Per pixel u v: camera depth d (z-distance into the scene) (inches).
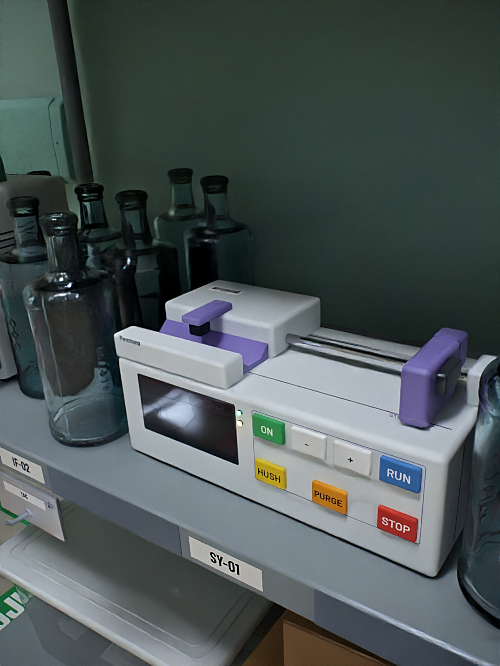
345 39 24.69
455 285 25.72
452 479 12.97
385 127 25.04
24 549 31.07
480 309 25.47
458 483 13.53
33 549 31.05
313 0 24.88
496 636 12.30
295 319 17.82
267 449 15.42
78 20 32.50
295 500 15.45
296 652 20.27
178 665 24.34
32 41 35.06
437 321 26.78
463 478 13.85
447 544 13.84
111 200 36.00
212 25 27.97
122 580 28.75
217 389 15.84
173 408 17.17
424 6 22.58
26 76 36.41
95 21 31.85
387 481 13.25
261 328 17.09
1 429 21.09
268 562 14.56
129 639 25.62
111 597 27.81
